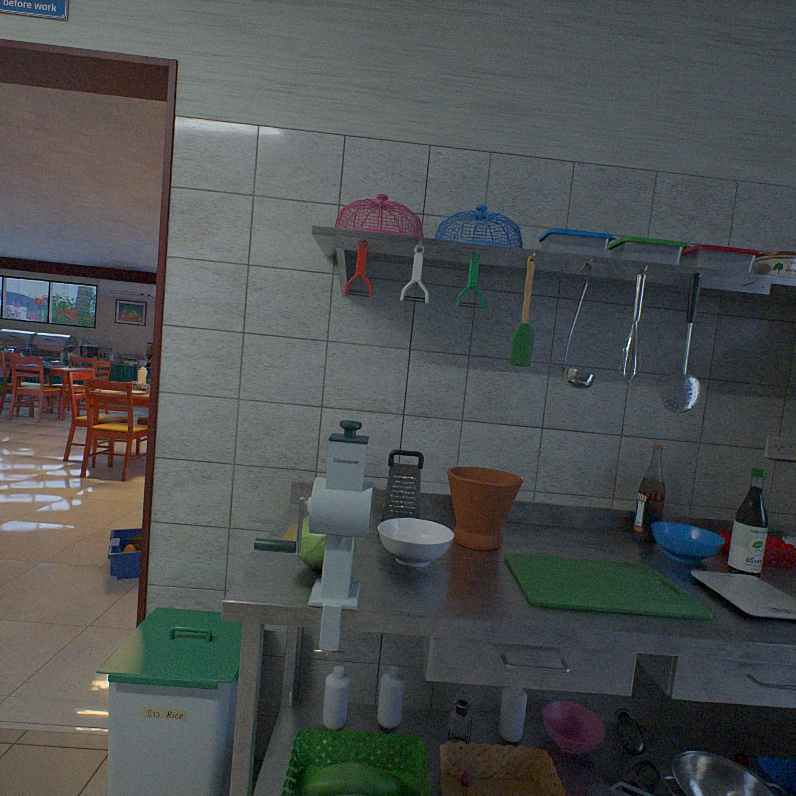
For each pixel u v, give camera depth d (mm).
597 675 1018
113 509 3847
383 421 1556
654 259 1541
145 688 1236
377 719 1504
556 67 1486
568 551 1365
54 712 1751
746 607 1071
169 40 1447
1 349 10373
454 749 1346
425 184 1502
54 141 3691
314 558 1036
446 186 1504
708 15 1487
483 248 1262
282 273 1511
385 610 942
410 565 1157
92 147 3736
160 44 1448
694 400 1274
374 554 1209
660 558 1381
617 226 1529
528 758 1353
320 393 1543
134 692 1236
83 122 3306
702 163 1521
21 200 5521
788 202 1539
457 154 1498
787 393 1588
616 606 1030
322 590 942
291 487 1546
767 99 1511
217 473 1554
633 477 1595
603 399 1571
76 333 10540
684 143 1515
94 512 3742
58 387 7894
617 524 1587
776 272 1379
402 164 1495
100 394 4879
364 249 1227
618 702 1655
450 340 1542
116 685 1233
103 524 3524
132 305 10520
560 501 1594
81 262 9979
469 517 1298
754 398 1586
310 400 1544
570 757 1451
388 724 1477
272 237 1501
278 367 1533
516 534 1466
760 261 1412
